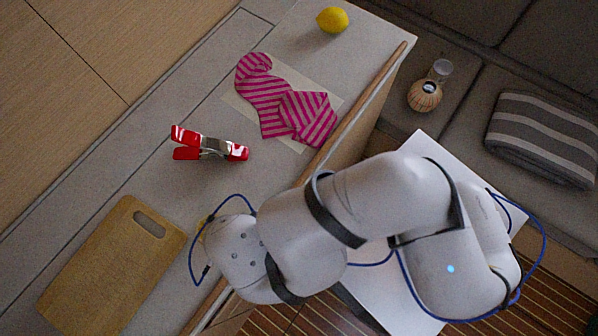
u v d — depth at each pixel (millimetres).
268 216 340
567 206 1048
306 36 778
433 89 1094
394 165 272
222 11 799
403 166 271
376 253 724
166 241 591
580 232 1018
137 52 657
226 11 811
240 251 373
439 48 1303
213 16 783
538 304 1369
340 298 1287
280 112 696
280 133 679
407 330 664
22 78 500
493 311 340
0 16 432
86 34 547
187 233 609
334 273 342
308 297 365
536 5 1032
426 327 665
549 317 1348
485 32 1208
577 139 1069
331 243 310
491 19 1154
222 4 785
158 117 706
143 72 699
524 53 1177
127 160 669
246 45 774
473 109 1194
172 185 645
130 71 669
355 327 1358
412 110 1197
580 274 1213
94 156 675
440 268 307
